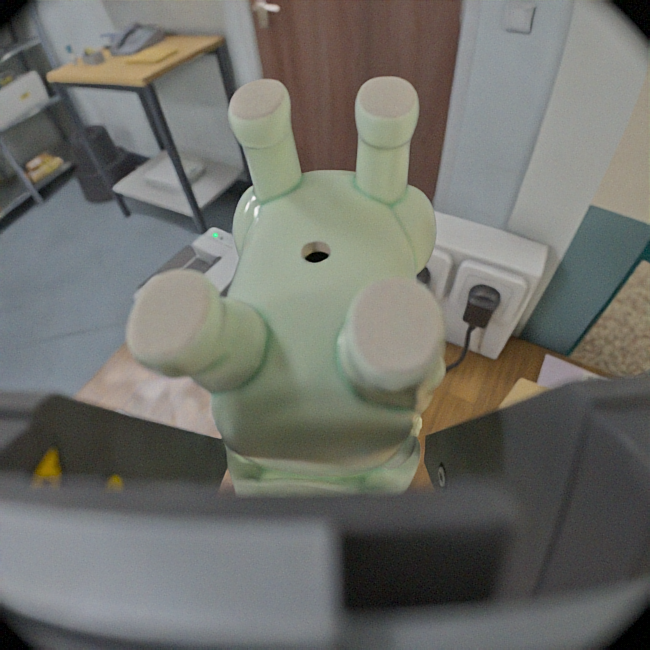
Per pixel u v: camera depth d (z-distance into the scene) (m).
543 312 0.519
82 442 0.056
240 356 0.084
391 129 0.099
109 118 2.454
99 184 2.347
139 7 1.643
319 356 0.092
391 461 0.117
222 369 0.083
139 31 1.593
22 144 2.587
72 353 1.702
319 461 0.096
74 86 1.582
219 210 2.253
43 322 1.838
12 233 2.361
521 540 0.060
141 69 1.389
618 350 1.470
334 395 0.090
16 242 2.291
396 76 1.371
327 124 1.689
